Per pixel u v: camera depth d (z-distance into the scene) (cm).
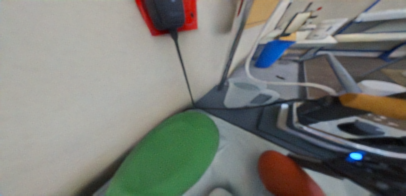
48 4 6.3
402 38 141.3
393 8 140.9
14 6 5.6
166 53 15.8
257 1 19.3
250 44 66.0
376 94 88.0
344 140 12.6
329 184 11.5
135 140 22.8
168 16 10.0
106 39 9.4
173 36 12.8
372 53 180.1
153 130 13.8
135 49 11.8
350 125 13.5
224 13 22.2
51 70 7.9
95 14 8.0
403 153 10.8
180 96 28.2
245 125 20.2
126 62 11.9
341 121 14.6
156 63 15.4
